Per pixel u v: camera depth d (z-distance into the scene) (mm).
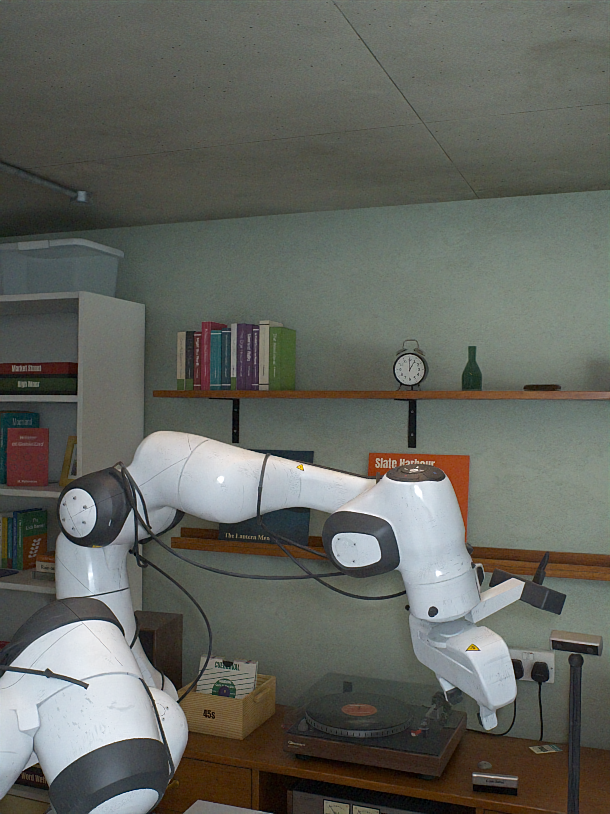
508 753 2340
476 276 2559
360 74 1615
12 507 3124
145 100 1763
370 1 1323
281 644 2775
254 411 2816
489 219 2546
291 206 2677
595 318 2436
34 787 2713
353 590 2689
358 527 1031
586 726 2433
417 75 1617
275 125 1913
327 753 2240
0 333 3151
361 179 2355
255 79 1645
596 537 2429
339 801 2215
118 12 1367
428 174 2297
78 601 819
